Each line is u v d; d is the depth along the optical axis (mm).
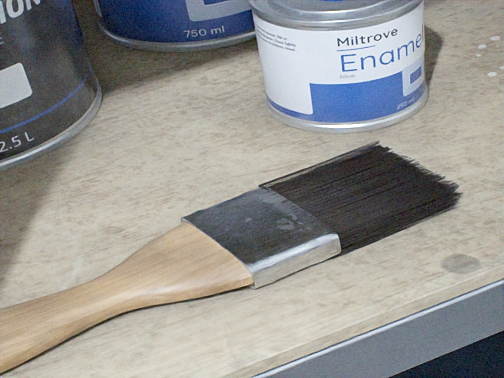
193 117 515
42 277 418
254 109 515
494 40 551
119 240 434
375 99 476
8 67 462
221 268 391
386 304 384
